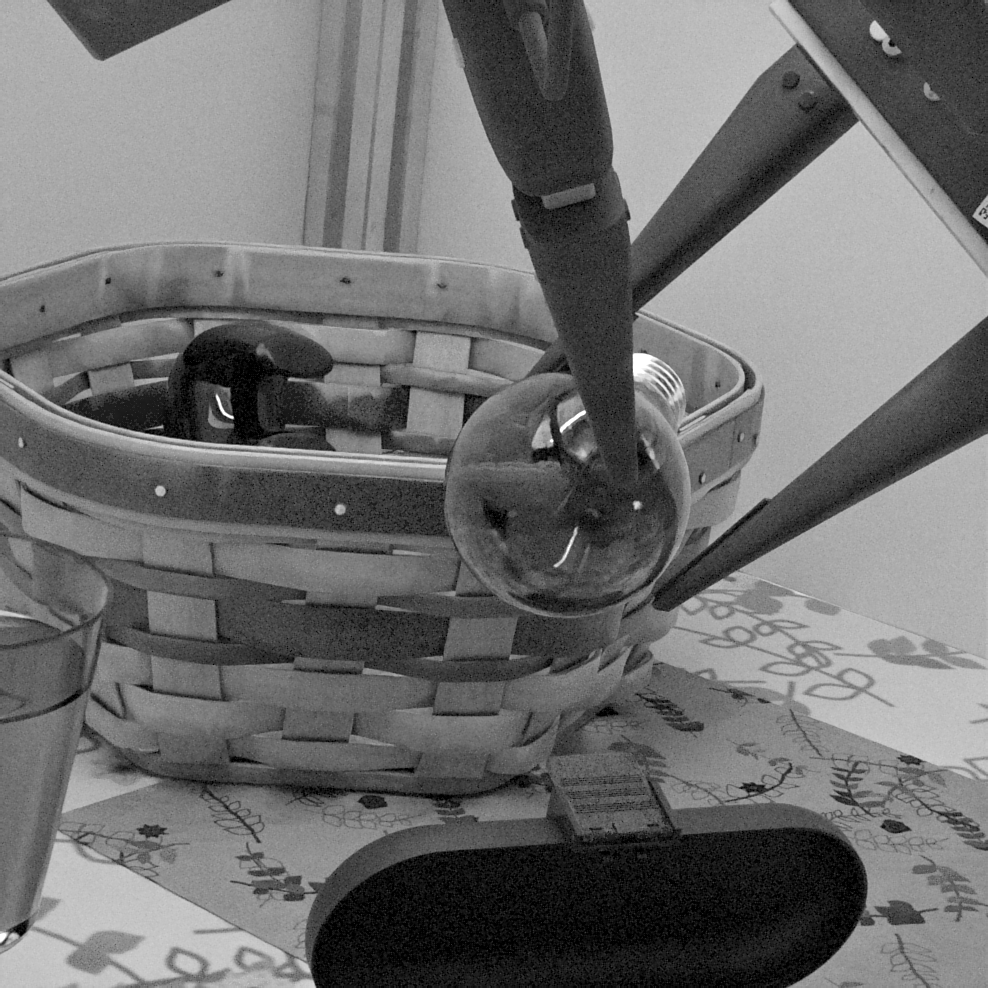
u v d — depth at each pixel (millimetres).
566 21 466
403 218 1334
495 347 1193
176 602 937
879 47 662
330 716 966
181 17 524
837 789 1038
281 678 952
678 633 1180
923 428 653
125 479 910
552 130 503
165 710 959
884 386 1193
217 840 946
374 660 943
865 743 1083
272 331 1121
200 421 1133
